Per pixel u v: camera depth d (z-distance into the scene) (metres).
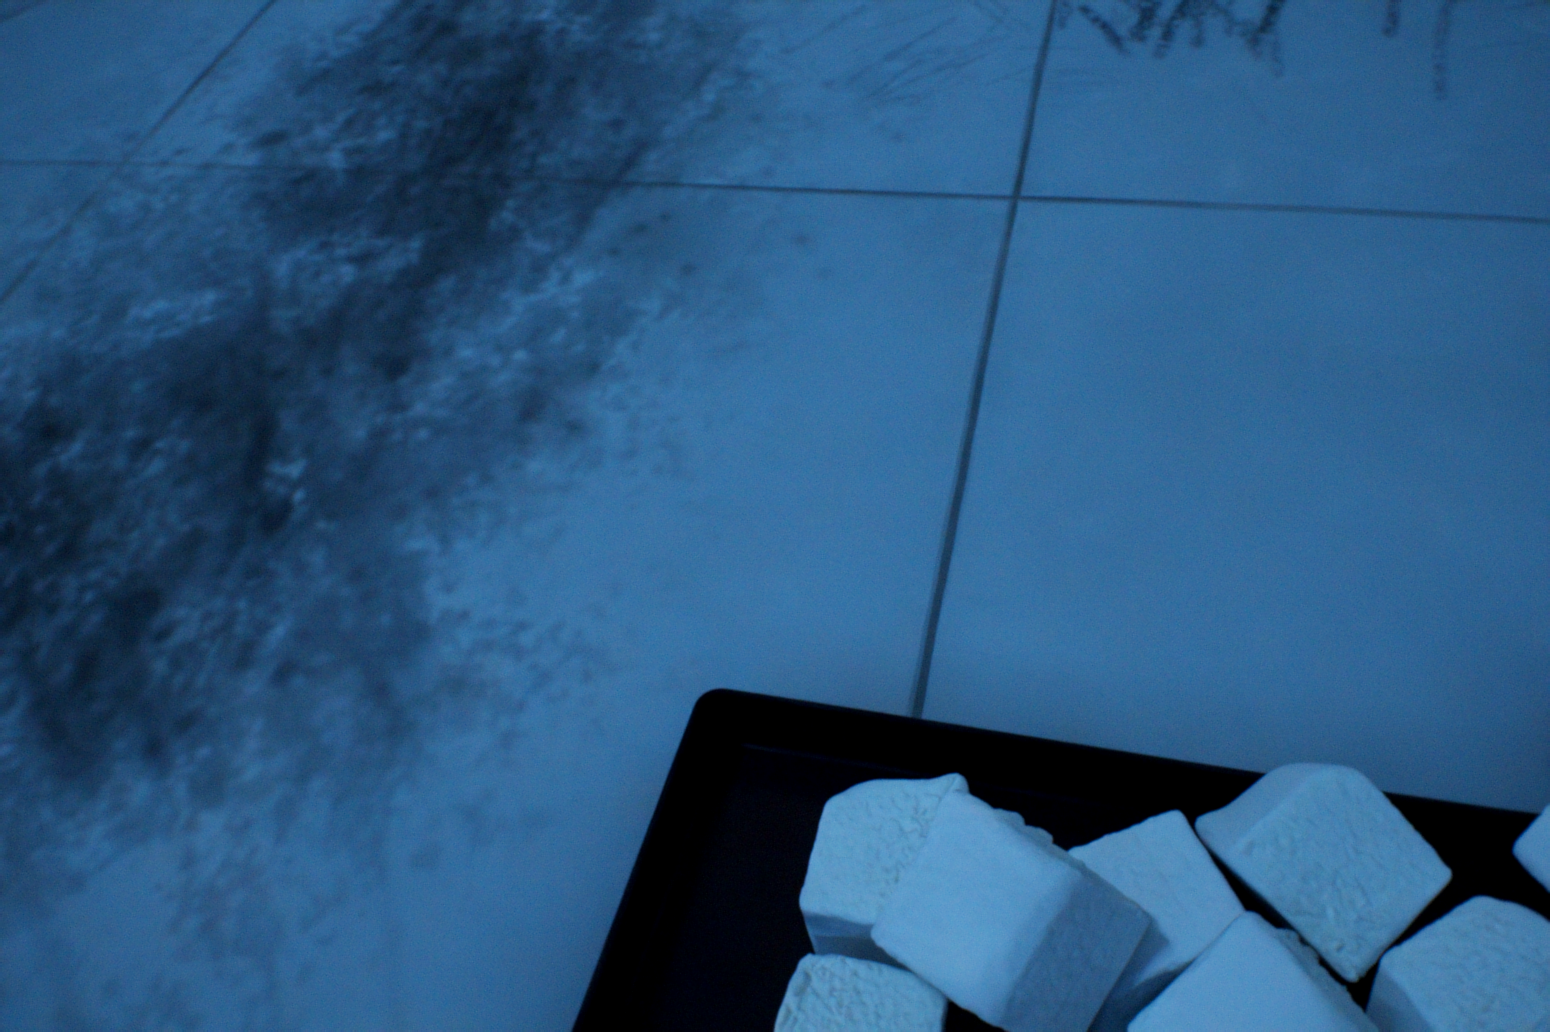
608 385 0.517
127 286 0.588
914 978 0.307
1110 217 0.557
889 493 0.466
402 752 0.414
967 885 0.292
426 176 0.624
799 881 0.364
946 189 0.581
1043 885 0.284
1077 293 0.527
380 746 0.416
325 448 0.508
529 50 0.689
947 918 0.291
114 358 0.555
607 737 0.410
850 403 0.498
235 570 0.470
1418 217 0.539
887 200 0.580
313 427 0.516
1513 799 0.369
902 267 0.548
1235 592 0.425
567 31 0.702
